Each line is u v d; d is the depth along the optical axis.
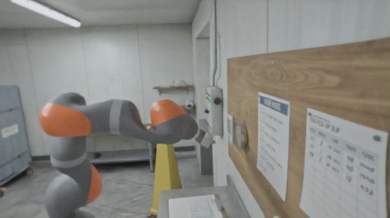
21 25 3.379
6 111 3.310
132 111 0.828
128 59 3.817
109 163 4.107
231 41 1.260
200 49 3.200
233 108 1.238
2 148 3.213
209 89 1.594
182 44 3.825
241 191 1.226
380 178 0.358
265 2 0.778
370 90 0.362
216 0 1.616
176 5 2.651
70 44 3.723
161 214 1.257
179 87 3.696
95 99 3.900
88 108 0.802
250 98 0.948
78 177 0.959
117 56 3.799
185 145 4.136
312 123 0.520
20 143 3.554
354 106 0.395
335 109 0.444
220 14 1.508
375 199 0.371
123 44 3.771
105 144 4.047
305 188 0.561
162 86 3.756
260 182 0.888
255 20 0.882
